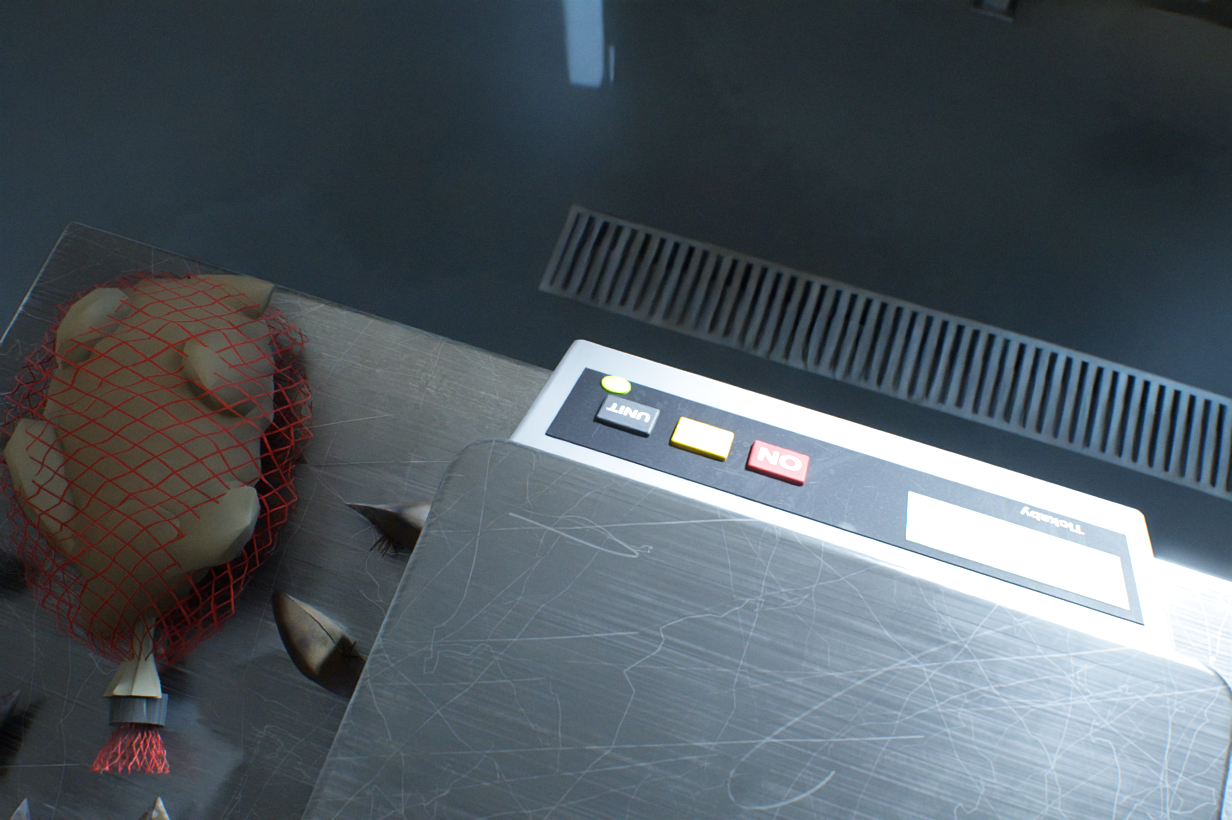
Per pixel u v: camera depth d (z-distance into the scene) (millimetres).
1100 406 1437
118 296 418
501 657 317
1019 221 1536
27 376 468
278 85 1616
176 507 398
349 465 454
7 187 1554
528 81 1620
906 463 411
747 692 313
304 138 1583
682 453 387
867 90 1616
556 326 1476
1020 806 302
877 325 1554
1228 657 426
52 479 396
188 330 417
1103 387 1447
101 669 423
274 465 454
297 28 1654
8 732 414
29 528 444
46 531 400
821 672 316
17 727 415
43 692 420
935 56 1639
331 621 418
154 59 1635
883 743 309
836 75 1625
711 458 388
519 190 1552
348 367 470
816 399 1439
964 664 316
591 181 1558
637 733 309
